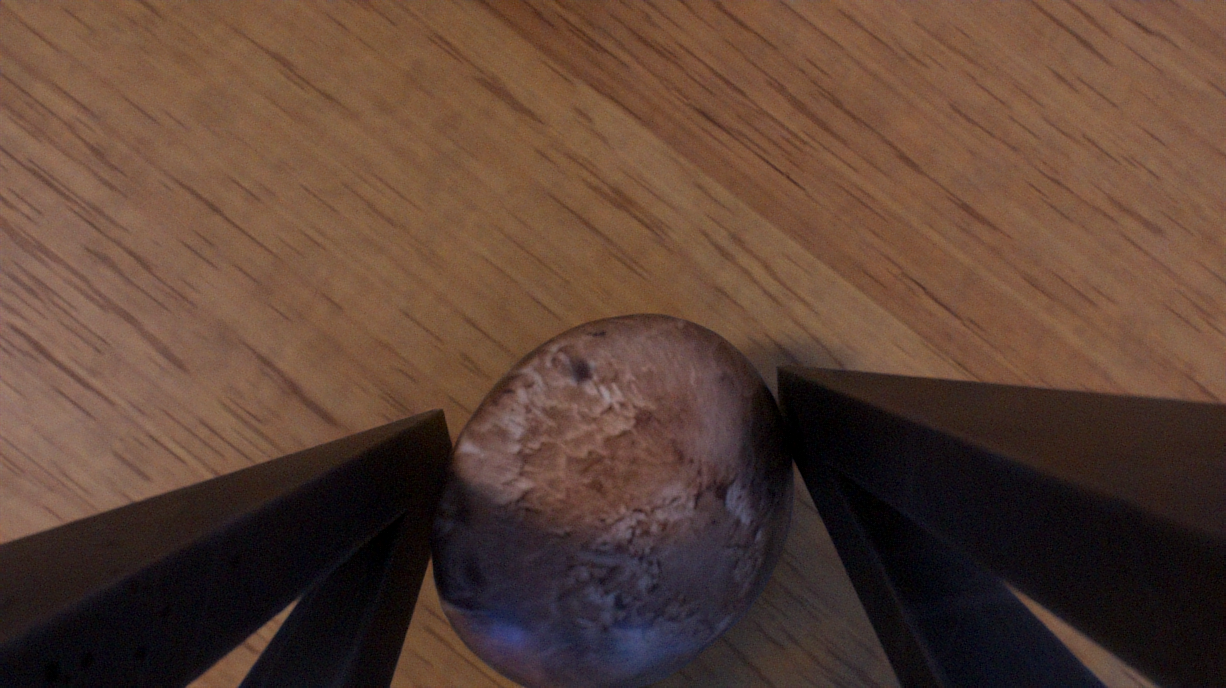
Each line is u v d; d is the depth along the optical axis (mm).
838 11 126
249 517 62
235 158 119
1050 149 125
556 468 83
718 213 122
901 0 126
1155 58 128
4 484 113
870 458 75
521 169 121
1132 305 124
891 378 83
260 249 118
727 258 121
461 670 114
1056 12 127
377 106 121
